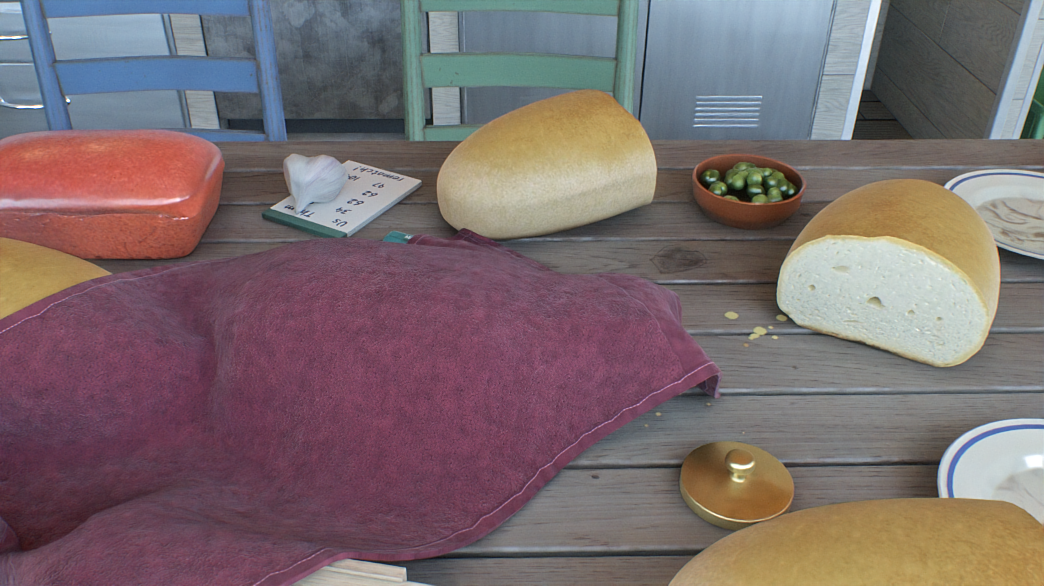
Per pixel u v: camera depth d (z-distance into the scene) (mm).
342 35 2495
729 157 1055
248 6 1393
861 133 3009
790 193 1002
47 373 666
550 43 2506
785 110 2627
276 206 1010
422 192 1056
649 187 984
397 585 547
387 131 2741
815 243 794
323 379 685
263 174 1090
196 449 700
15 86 2541
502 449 671
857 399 762
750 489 661
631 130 969
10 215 893
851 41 2543
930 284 762
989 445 691
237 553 551
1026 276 917
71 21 2446
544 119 959
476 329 681
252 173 1092
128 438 699
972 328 762
